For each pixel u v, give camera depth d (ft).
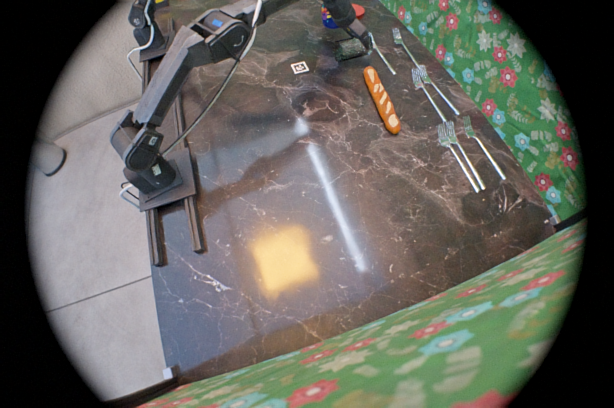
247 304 1.566
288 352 1.453
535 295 0.609
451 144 2.014
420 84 2.284
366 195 1.845
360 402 0.453
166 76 1.277
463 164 1.906
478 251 1.660
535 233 1.694
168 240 1.741
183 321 1.528
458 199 1.817
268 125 2.123
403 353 0.664
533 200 1.800
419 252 1.671
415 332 0.843
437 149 1.995
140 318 4.142
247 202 1.844
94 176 5.341
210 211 1.822
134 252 4.620
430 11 2.246
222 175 1.939
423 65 2.408
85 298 4.264
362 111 2.163
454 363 0.457
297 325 1.513
